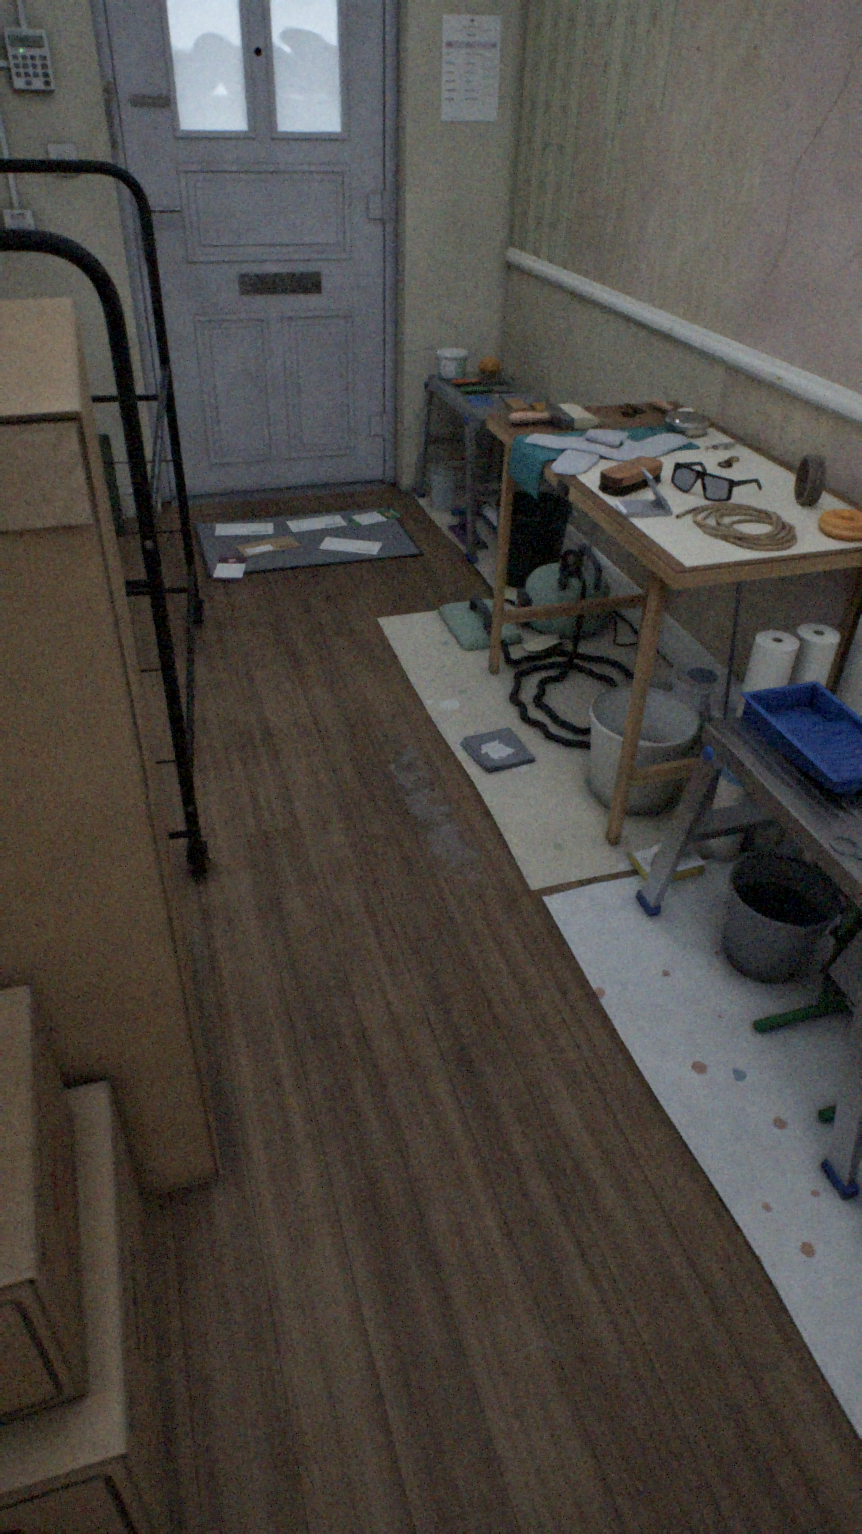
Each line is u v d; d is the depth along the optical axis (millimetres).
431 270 3598
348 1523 1187
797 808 1563
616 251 2912
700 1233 1496
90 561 917
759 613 2509
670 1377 1330
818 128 2048
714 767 1718
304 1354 1341
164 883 1167
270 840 2226
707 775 1743
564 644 3018
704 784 1757
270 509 3874
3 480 846
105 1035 1287
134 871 1145
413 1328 1373
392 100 3354
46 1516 989
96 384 3475
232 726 2603
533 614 2784
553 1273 1441
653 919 2047
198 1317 1377
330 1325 1373
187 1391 1300
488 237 3593
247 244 3476
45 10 2856
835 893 1864
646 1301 1411
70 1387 981
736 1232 1499
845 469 2128
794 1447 1266
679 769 2172
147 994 1267
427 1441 1260
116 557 1243
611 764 2263
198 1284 1414
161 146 3236
